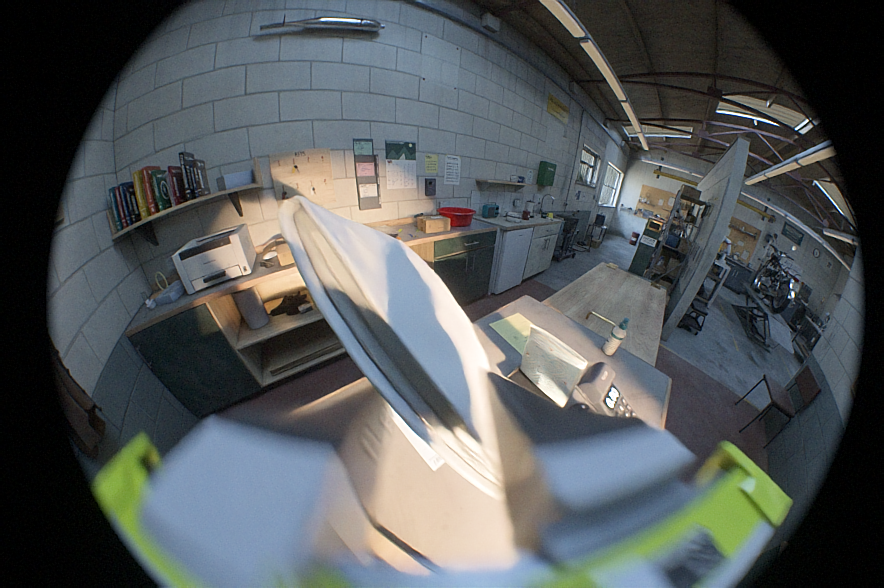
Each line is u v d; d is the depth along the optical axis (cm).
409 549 22.9
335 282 6.7
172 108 40.4
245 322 122.8
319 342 155.7
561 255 379.3
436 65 134.9
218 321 88.8
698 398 133.6
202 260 76.7
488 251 218.7
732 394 128.1
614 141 435.6
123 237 45.4
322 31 73.4
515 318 75.8
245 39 46.2
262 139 94.9
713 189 166.6
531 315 78.1
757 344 191.8
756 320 246.0
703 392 138.0
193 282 76.3
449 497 30.6
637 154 544.6
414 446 37.9
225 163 85.9
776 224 247.3
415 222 205.4
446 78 147.0
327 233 6.2
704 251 149.1
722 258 246.0
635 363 58.2
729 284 395.9
